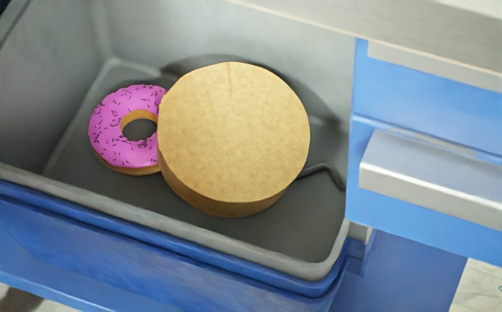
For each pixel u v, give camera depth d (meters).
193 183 1.084
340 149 1.187
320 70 1.153
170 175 1.112
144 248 1.016
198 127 1.107
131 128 1.212
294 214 1.146
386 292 1.170
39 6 1.111
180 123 1.106
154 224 0.979
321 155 1.184
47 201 1.012
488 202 0.613
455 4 0.469
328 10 0.502
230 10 1.139
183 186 1.096
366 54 0.590
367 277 1.180
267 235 1.135
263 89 1.135
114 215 0.999
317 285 0.954
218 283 1.033
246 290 1.020
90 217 1.016
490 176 0.621
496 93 0.576
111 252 1.074
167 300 1.151
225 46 1.180
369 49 0.543
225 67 1.138
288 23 1.121
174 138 1.099
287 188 1.163
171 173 1.099
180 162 1.090
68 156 1.196
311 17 0.510
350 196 0.712
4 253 1.213
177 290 1.105
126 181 1.176
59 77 1.175
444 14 0.475
